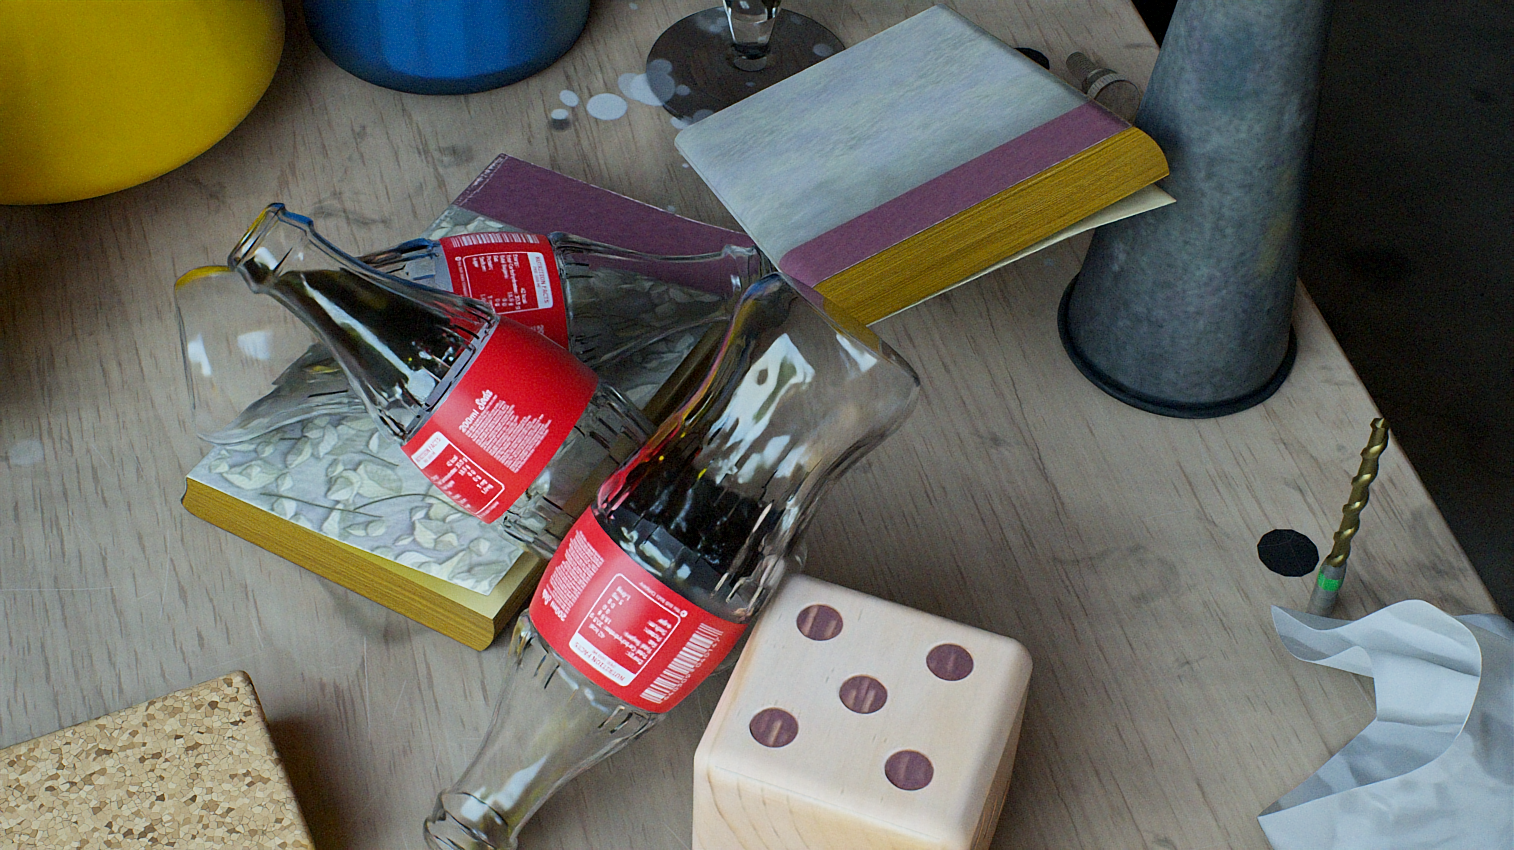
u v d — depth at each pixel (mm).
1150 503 712
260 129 813
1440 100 2253
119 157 750
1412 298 2060
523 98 830
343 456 683
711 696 655
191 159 774
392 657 659
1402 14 2345
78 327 743
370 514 666
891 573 688
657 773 636
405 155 807
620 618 571
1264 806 638
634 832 623
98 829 583
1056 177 656
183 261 766
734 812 566
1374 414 742
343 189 793
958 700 572
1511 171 2185
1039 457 723
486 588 641
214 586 674
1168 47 673
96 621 663
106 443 710
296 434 690
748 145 761
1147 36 871
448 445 611
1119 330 728
